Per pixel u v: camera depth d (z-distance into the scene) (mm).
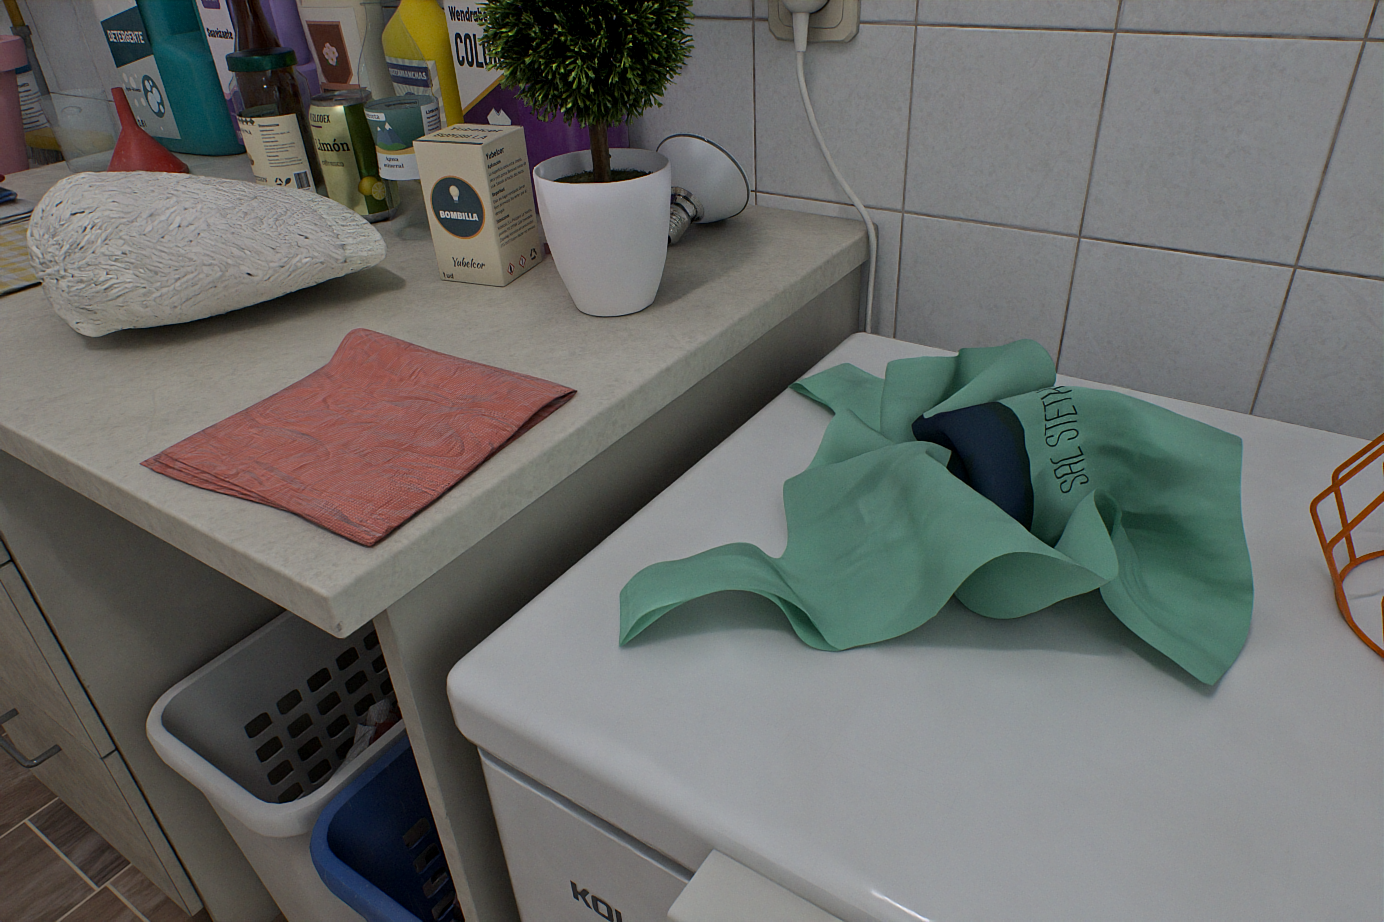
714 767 409
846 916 361
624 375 605
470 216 724
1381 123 609
